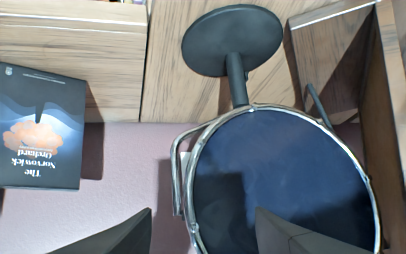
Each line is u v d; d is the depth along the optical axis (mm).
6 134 428
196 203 284
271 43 464
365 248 313
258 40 449
